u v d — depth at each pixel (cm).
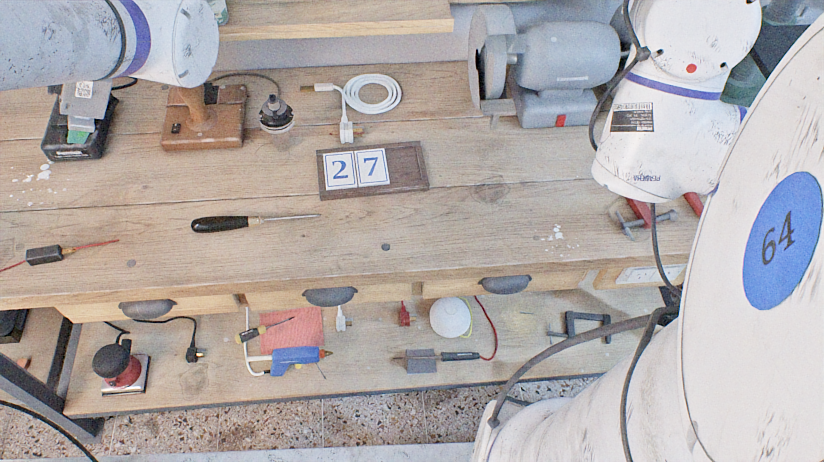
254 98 121.1
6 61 44.3
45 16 47.5
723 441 12.5
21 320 175.6
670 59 57.1
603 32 106.4
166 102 115.9
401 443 170.7
